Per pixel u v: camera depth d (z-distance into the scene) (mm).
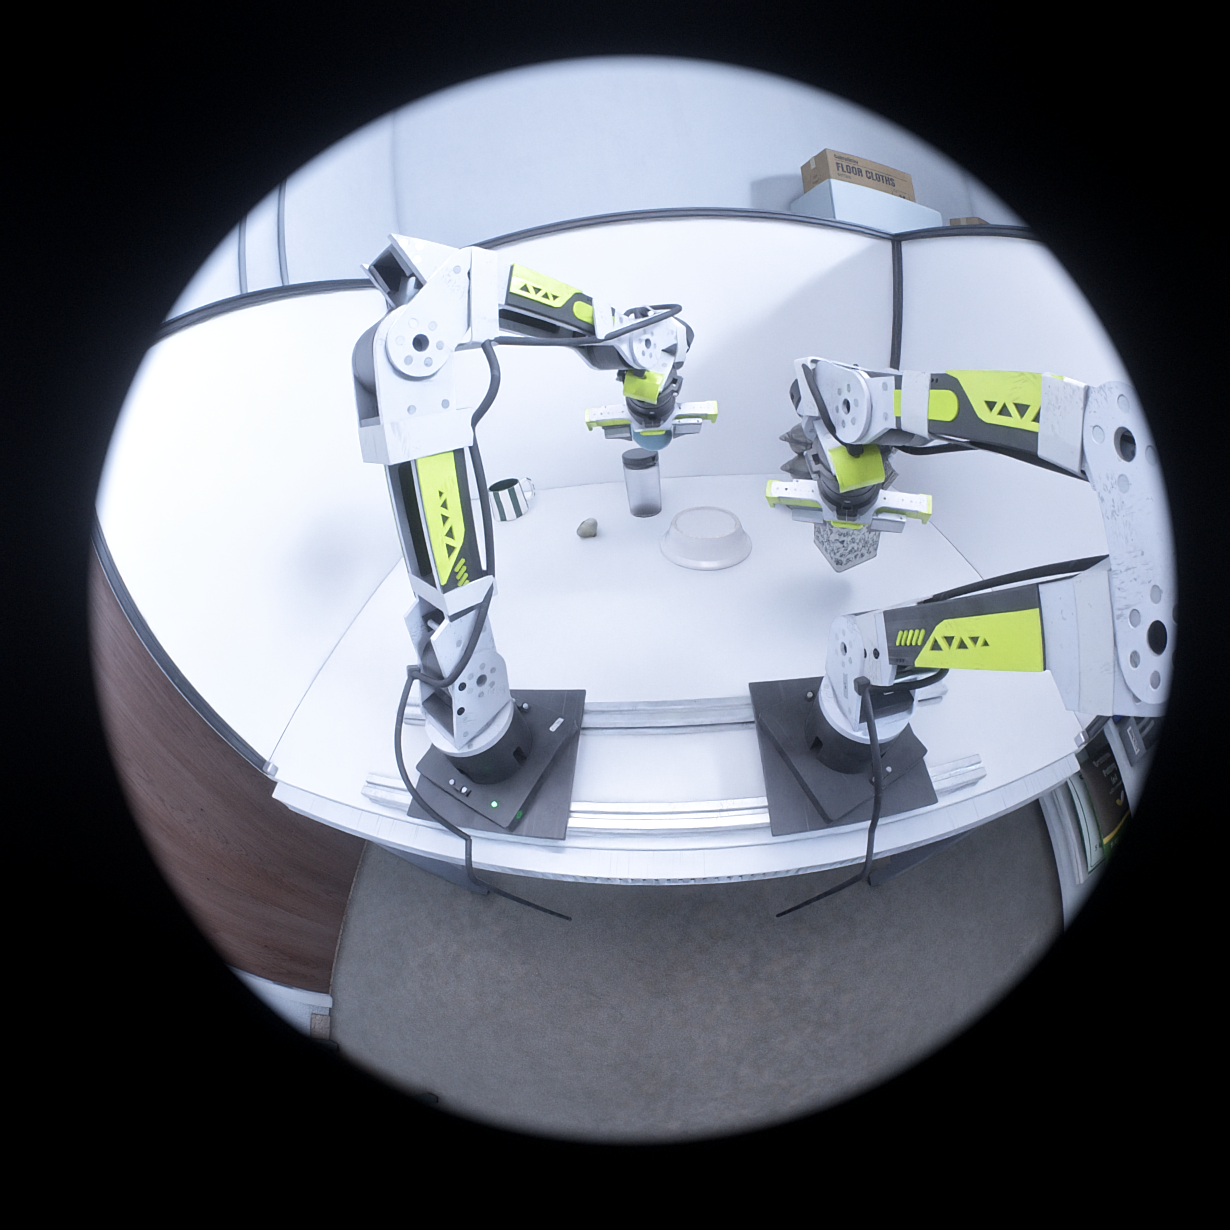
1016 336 334
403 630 650
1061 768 275
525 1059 533
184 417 256
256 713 422
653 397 404
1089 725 271
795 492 397
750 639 549
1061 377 64
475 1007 664
